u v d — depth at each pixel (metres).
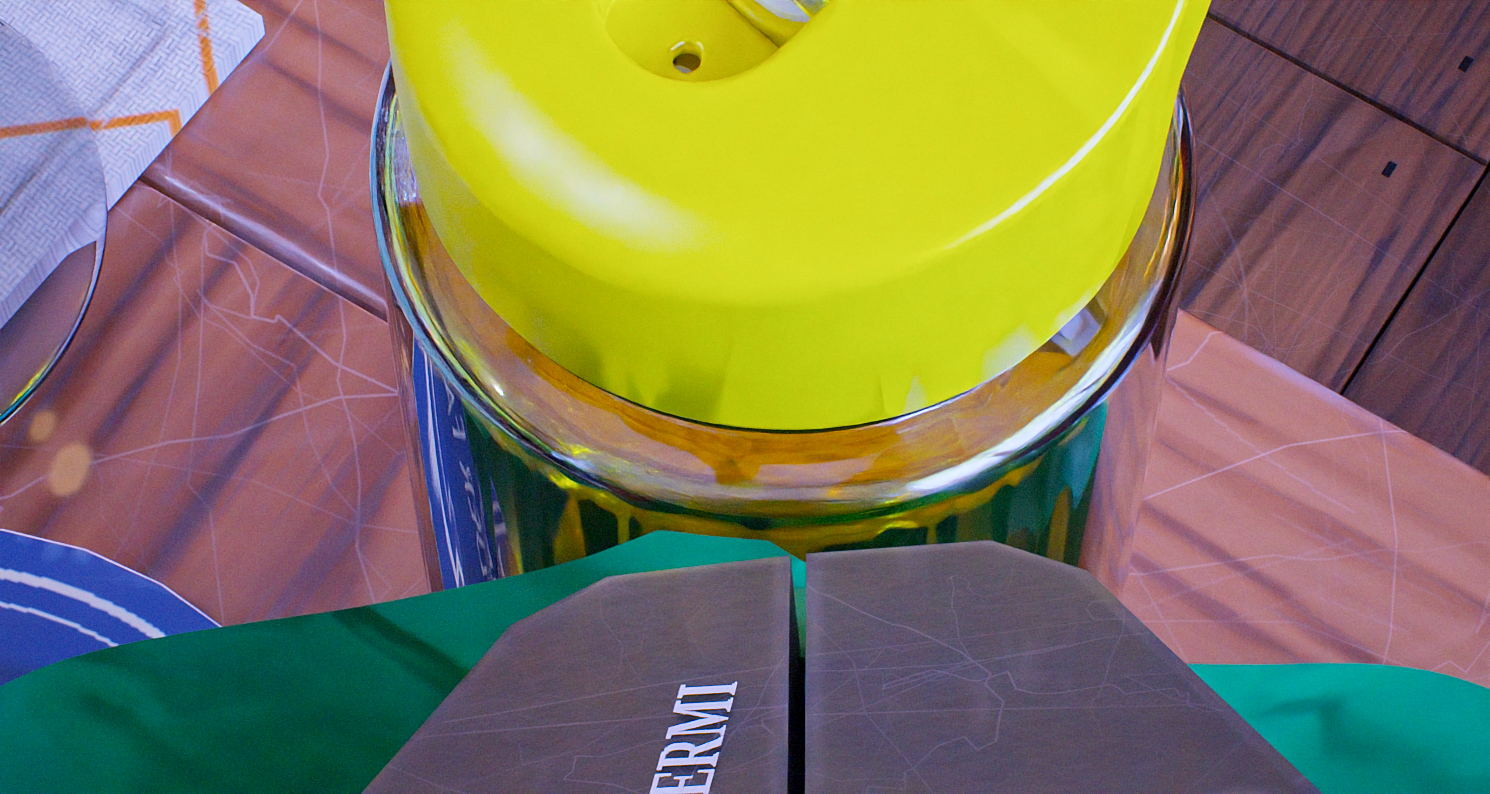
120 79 0.505
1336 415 0.490
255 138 0.507
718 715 0.224
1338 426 0.490
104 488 0.486
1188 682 0.222
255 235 0.501
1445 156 1.364
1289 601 0.480
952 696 0.223
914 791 0.215
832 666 0.228
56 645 0.473
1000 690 0.224
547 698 0.229
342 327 0.495
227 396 0.492
